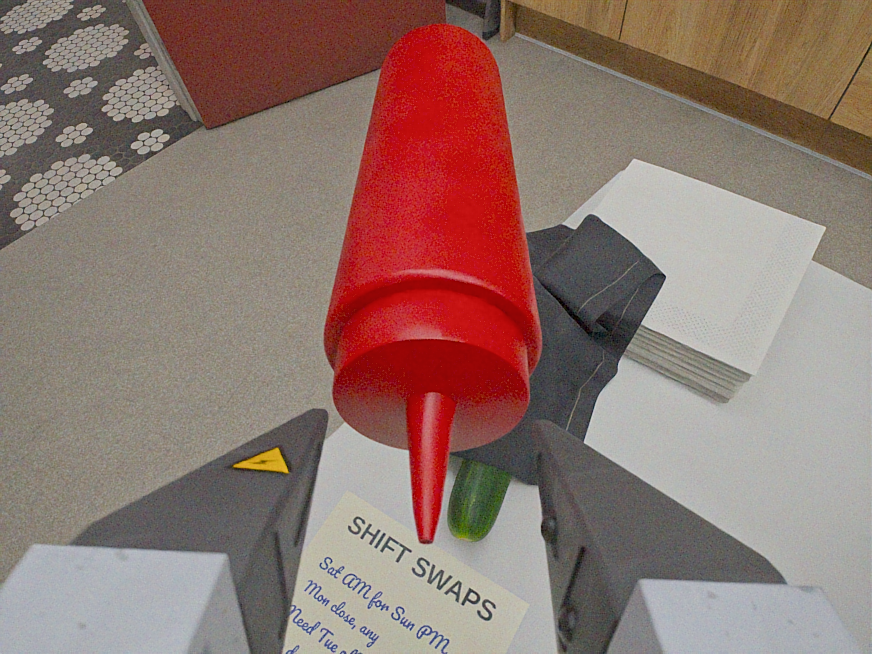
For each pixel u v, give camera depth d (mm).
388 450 416
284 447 106
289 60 1807
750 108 1593
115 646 53
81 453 1254
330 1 1722
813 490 372
